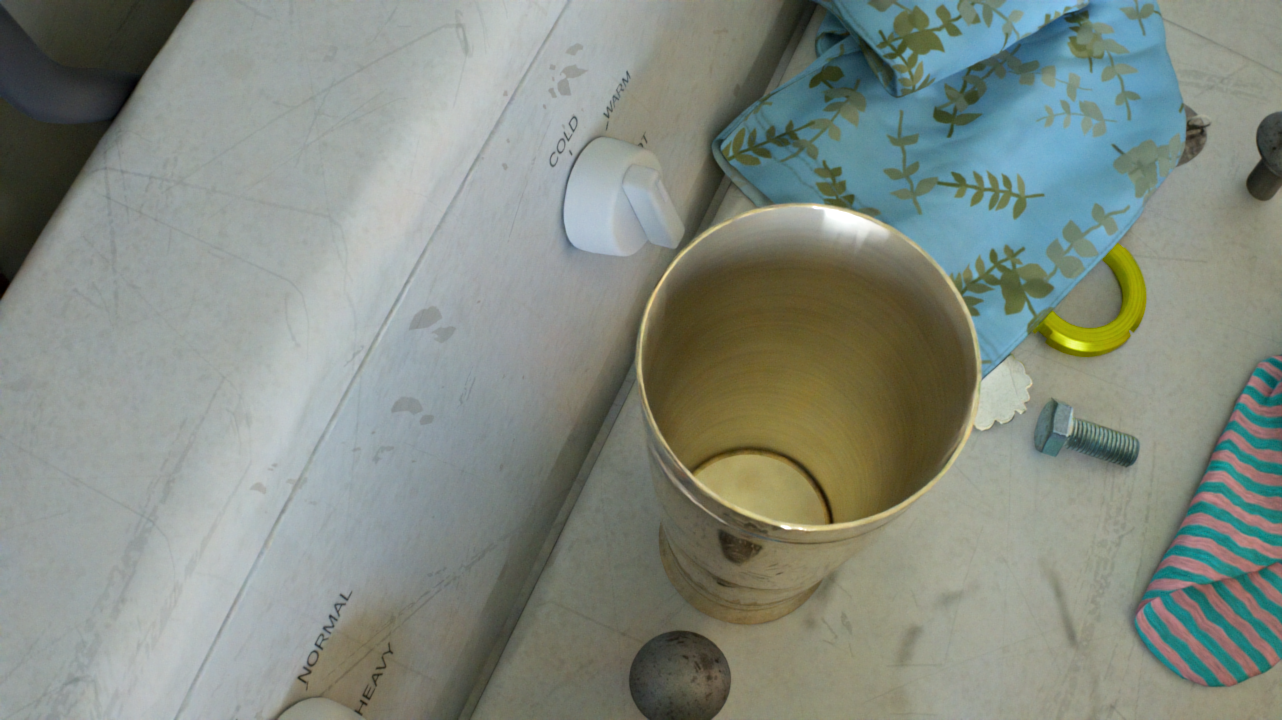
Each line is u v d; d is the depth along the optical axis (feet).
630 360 1.798
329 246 1.279
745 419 1.566
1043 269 1.753
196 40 1.357
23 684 1.120
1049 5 1.826
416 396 1.395
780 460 1.632
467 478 1.515
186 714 1.189
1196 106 1.896
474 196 1.397
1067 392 1.733
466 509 1.528
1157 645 1.607
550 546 1.716
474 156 1.390
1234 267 1.804
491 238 1.443
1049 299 1.737
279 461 1.241
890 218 1.753
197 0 1.385
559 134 1.506
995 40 1.812
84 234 1.277
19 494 1.182
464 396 1.471
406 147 1.324
